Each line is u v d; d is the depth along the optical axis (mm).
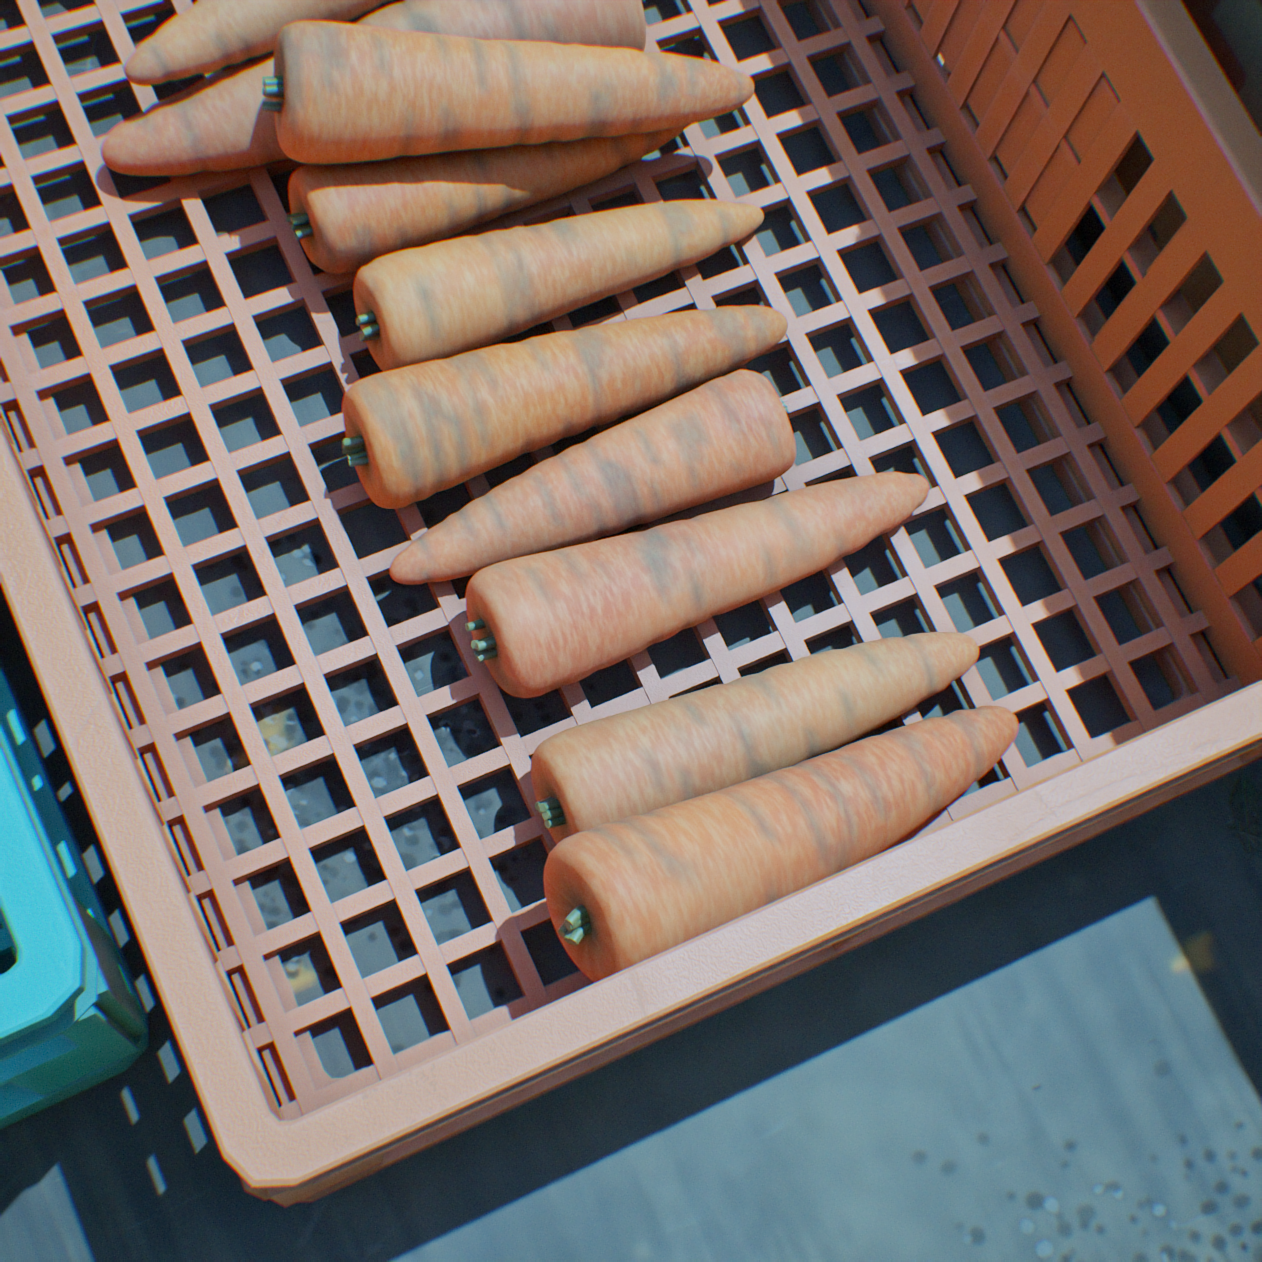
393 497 598
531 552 611
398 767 614
